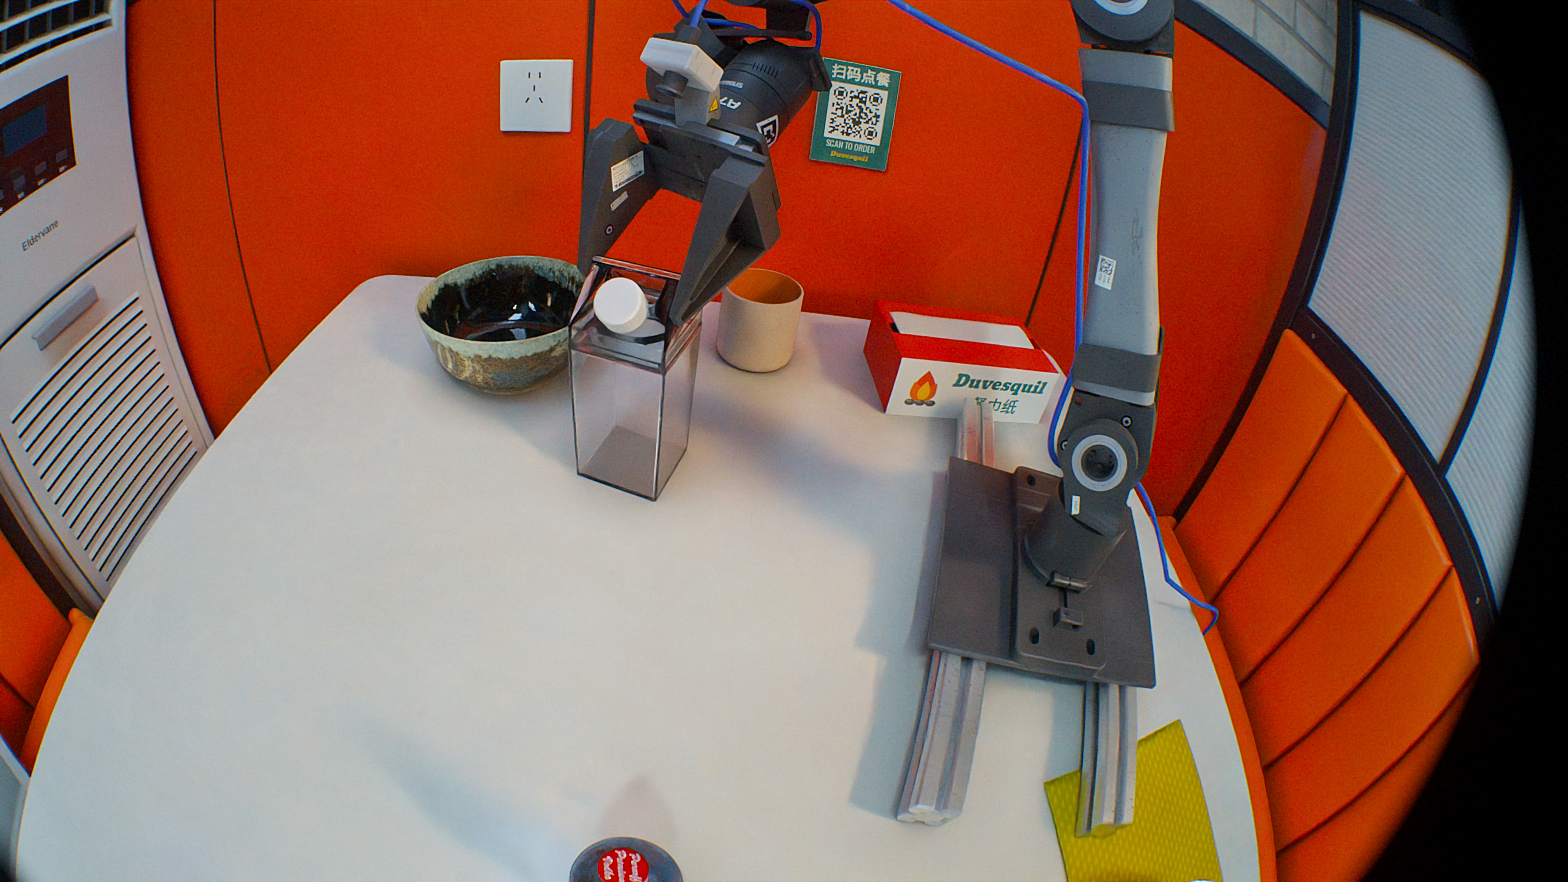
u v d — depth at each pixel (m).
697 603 0.384
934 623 0.331
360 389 0.538
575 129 0.659
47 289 0.488
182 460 0.882
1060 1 0.508
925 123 0.621
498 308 0.633
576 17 0.586
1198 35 0.475
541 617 0.363
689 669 0.341
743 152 0.340
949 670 0.307
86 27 0.435
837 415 0.566
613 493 0.463
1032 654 0.295
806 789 0.273
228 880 0.147
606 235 0.412
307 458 0.451
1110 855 0.194
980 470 0.453
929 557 0.424
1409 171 0.252
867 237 0.705
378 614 0.342
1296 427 0.538
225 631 0.295
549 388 0.567
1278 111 0.488
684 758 0.289
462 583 0.376
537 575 0.391
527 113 0.642
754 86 0.376
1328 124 0.455
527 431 0.514
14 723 0.219
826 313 0.766
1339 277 0.469
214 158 0.680
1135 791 0.209
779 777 0.280
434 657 0.324
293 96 0.634
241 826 0.184
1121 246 0.253
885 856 0.232
